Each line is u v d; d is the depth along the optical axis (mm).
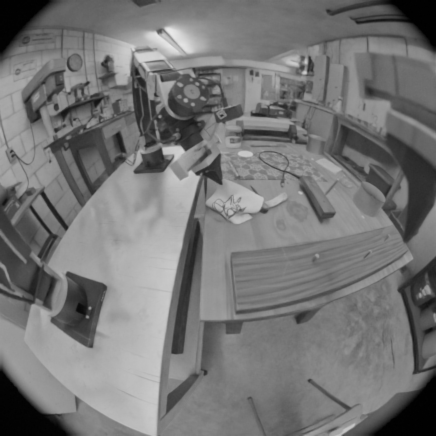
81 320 164
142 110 404
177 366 424
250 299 178
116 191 484
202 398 402
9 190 314
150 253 307
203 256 270
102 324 183
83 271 257
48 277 120
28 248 82
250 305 172
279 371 502
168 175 539
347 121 1245
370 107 1059
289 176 459
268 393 405
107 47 990
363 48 602
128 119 1466
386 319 506
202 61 3686
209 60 3671
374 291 712
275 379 468
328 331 618
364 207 326
